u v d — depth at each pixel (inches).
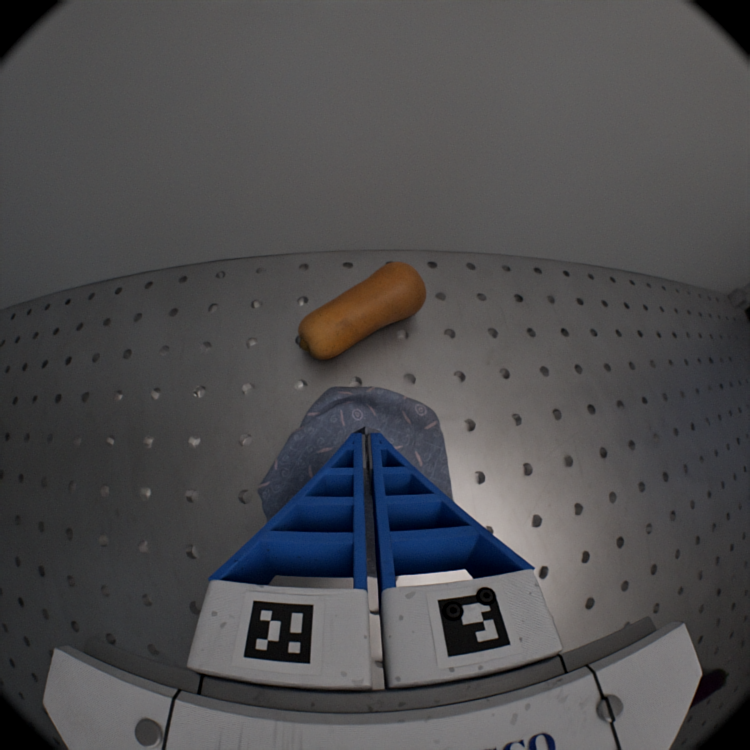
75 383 10.53
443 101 8.07
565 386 12.33
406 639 1.99
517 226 13.51
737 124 5.30
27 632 5.35
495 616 2.11
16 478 8.25
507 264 15.09
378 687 7.24
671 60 4.45
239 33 5.18
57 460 9.04
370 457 4.26
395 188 11.45
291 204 11.61
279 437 10.59
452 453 10.82
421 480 3.79
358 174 10.71
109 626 6.79
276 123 8.32
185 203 10.45
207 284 13.13
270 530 2.97
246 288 13.15
